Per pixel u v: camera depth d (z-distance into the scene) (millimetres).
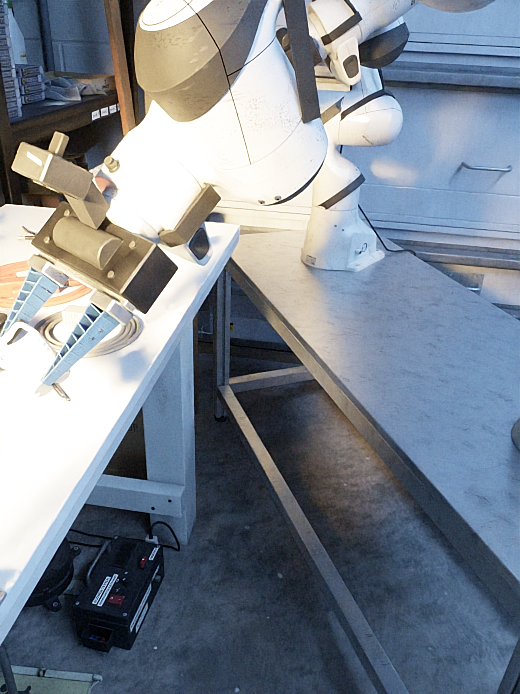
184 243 536
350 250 1410
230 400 1735
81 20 1884
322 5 870
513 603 666
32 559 452
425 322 1201
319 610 1294
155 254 483
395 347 1104
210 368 2152
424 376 1018
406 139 1857
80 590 1305
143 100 1973
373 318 1207
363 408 932
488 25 1670
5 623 426
